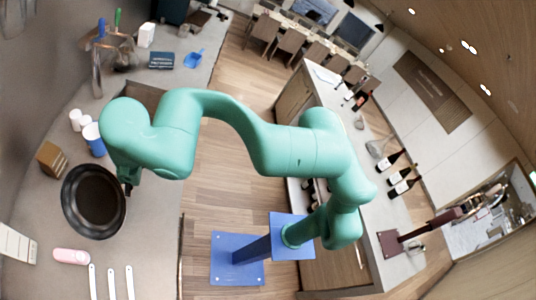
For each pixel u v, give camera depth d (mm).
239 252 1204
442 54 3588
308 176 310
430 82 4441
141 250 434
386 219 1166
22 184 228
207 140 1914
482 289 1064
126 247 409
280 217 847
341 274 1071
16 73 161
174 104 244
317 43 3665
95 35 413
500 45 1018
